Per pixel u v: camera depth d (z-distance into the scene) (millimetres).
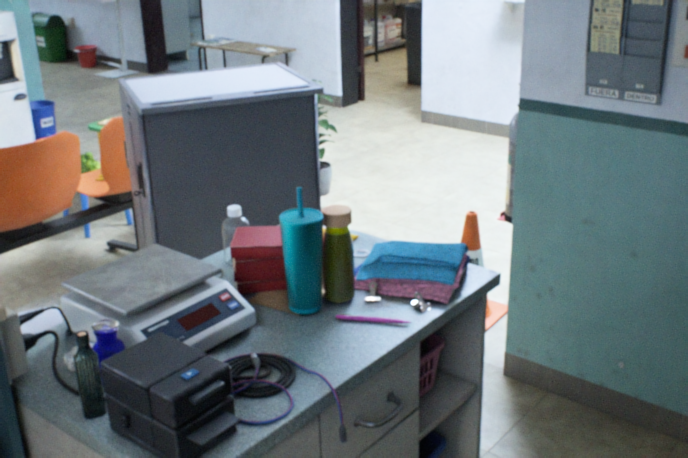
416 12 7210
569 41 2530
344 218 1651
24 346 1487
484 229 4377
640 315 2663
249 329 1632
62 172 3418
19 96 5647
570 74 2561
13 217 3330
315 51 6778
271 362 1505
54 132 6064
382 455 1632
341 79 6715
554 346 2910
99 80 8005
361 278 1791
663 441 2711
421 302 1682
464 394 1916
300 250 1610
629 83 2434
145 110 2663
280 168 2981
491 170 5252
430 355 1859
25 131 5762
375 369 1522
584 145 2605
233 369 1486
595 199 2637
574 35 2514
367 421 1523
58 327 1660
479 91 5917
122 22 8266
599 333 2779
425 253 1790
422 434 1796
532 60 2627
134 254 1708
